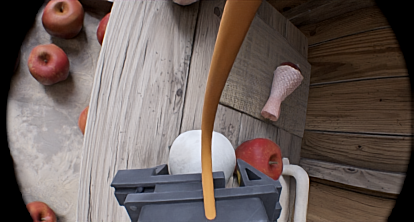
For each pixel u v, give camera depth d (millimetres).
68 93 324
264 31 339
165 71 228
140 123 211
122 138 199
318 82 492
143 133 213
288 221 416
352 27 425
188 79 250
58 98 314
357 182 331
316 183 454
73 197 328
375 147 358
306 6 482
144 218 105
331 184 423
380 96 361
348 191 388
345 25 441
